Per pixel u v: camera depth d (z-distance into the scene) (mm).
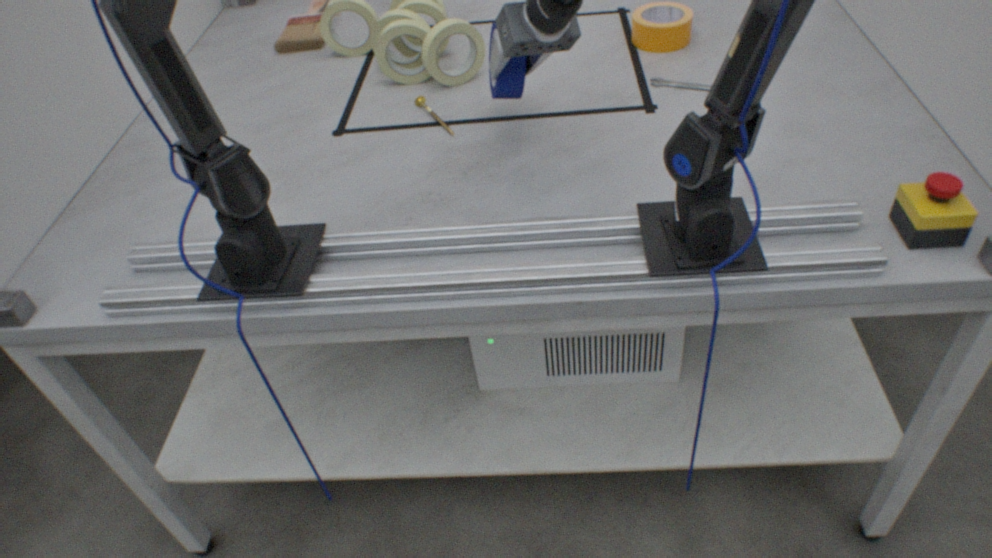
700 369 1329
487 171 1061
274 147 1176
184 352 1820
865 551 1272
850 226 879
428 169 1081
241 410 1365
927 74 1061
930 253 842
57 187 1089
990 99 908
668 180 1000
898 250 851
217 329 895
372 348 1452
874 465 1396
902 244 858
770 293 827
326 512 1441
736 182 982
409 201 1025
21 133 1019
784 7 569
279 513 1449
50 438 1652
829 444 1185
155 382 1752
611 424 1259
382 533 1395
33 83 1048
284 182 1095
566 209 974
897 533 1290
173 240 1012
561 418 1279
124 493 1520
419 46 1364
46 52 1078
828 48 1242
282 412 927
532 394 1325
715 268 780
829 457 1167
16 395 1765
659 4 1328
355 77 1338
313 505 1456
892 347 1606
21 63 1025
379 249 931
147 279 953
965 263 824
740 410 1253
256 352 1476
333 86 1320
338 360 1437
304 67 1394
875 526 1243
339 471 1242
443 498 1439
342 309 871
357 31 1499
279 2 1675
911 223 839
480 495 1436
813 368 1304
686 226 819
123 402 1714
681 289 839
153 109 1327
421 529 1393
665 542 1324
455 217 986
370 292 859
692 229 793
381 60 1258
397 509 1431
